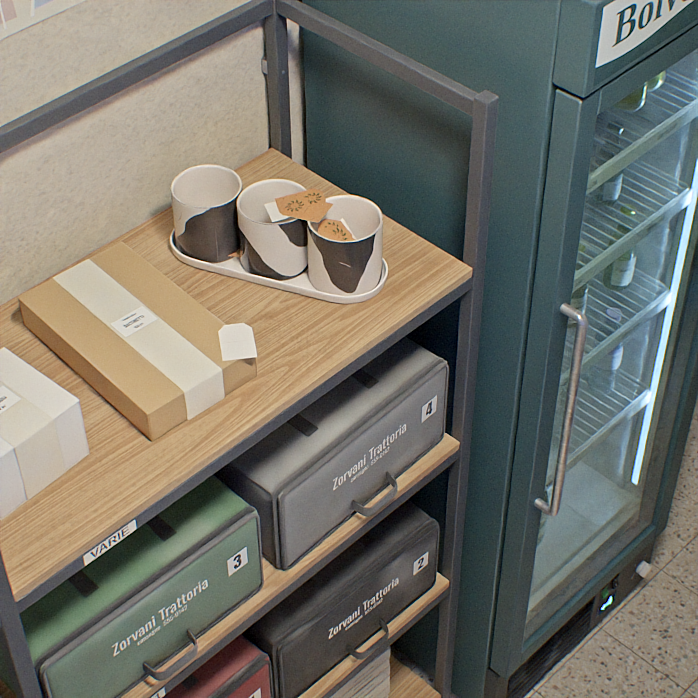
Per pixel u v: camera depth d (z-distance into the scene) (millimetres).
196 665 2289
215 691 2472
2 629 1859
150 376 2042
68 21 2090
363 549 2687
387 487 2514
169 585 2140
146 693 2218
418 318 2251
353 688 2991
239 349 2080
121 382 2034
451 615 2970
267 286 2272
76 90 2131
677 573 3580
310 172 2490
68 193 2266
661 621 3475
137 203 2396
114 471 1991
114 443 2030
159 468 1994
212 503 2231
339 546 2447
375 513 2485
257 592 2347
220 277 2289
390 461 2467
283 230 2198
